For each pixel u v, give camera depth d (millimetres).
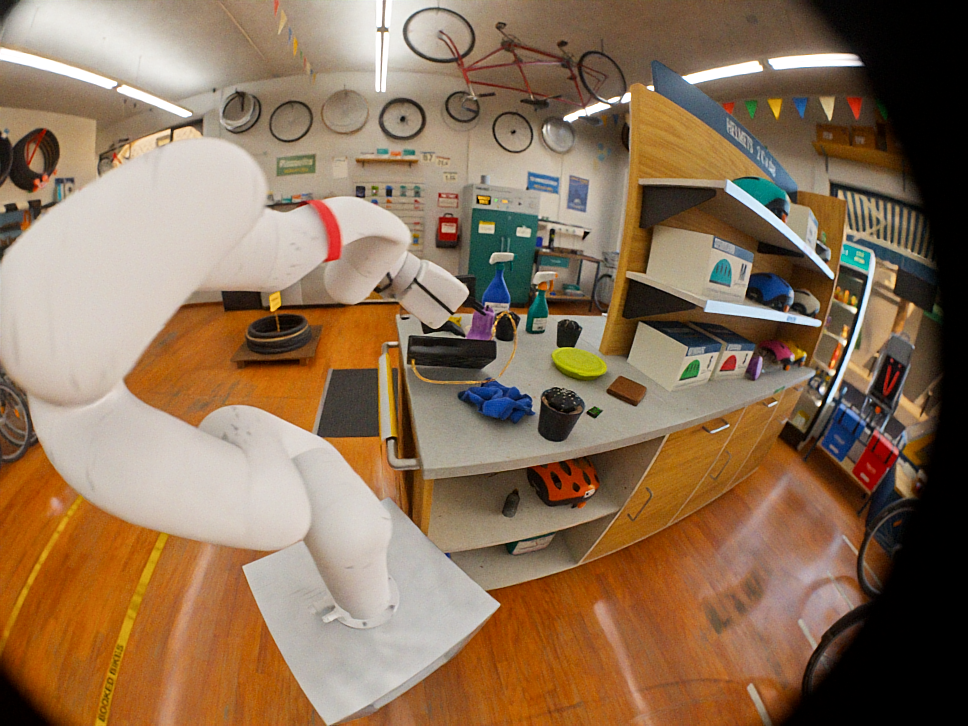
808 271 755
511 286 4204
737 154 602
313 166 3636
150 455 129
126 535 862
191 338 3043
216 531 154
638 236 726
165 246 106
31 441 1035
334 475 298
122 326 88
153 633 524
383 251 370
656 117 564
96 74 972
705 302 499
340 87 3179
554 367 808
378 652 312
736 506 1005
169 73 1968
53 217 59
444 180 3940
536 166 3945
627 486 725
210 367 2450
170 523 130
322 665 280
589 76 2508
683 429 615
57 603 370
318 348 2915
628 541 910
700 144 596
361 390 2257
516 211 3750
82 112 1729
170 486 132
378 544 259
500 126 3644
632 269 769
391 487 1437
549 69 2613
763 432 851
